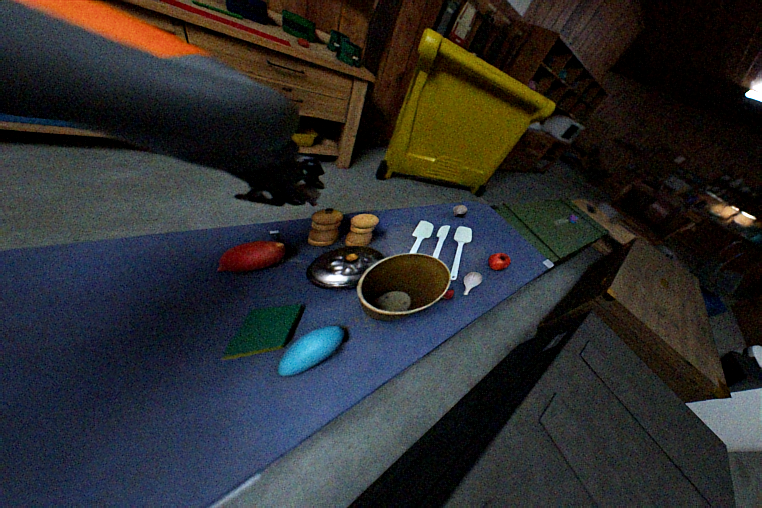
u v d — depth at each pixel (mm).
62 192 744
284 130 240
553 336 753
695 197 3990
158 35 177
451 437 496
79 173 809
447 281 433
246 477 245
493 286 631
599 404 508
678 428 550
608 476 403
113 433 232
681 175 4546
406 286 489
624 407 530
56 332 264
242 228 453
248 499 473
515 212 1230
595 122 5431
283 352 336
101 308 293
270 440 270
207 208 910
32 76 115
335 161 1538
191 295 341
